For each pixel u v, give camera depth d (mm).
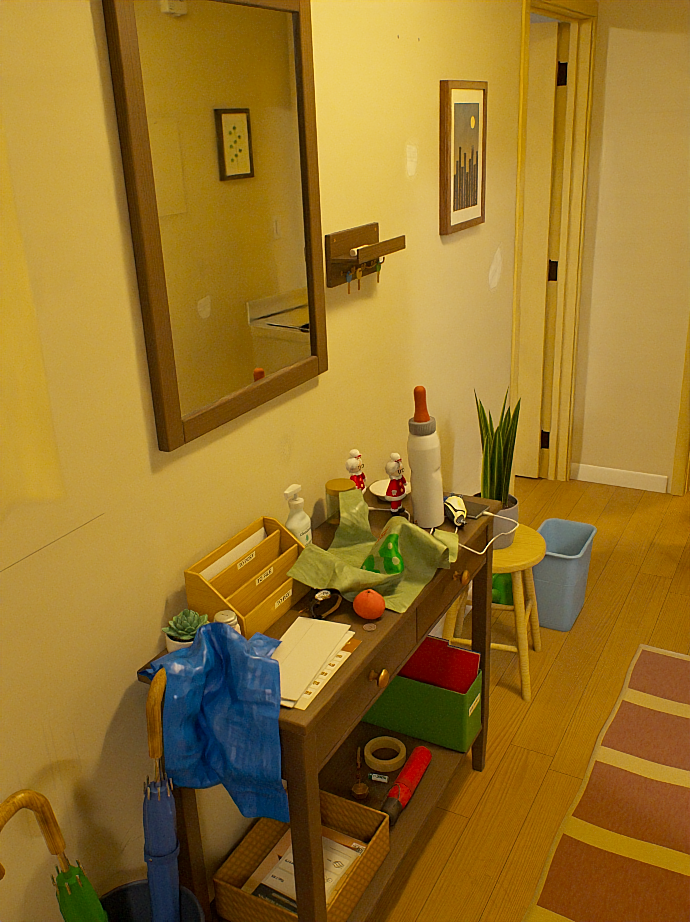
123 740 1534
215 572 1644
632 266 3784
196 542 1641
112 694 1490
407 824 1993
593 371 4025
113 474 1414
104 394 1370
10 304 1186
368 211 2056
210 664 1421
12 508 1240
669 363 3849
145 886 1514
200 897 1712
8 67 1131
